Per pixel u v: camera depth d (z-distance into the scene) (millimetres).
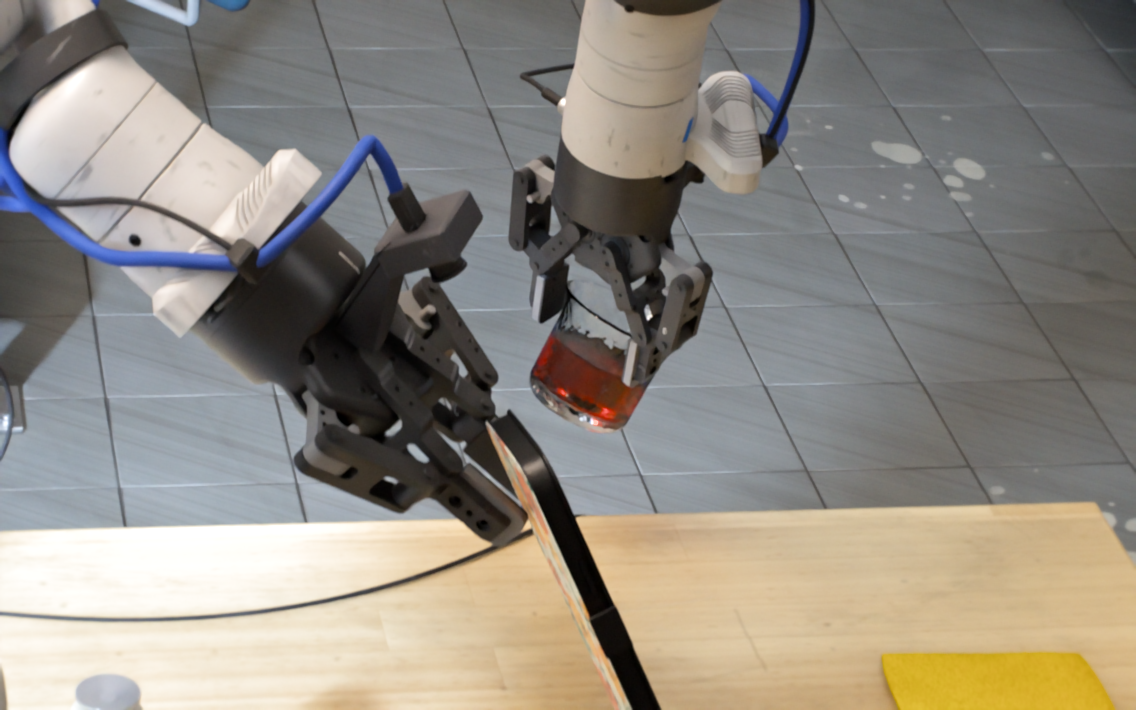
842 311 4192
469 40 4857
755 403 3961
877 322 4173
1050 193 4556
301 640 1911
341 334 1414
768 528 2065
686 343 4082
